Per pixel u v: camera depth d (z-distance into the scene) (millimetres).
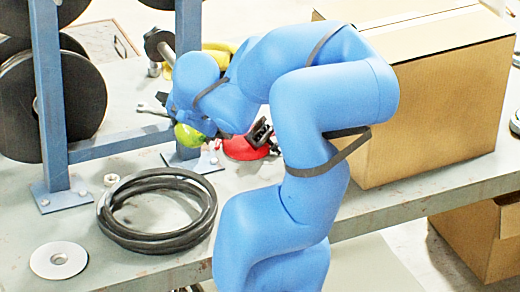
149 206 2073
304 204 1455
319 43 1476
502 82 2165
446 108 2128
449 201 2175
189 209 2071
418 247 3053
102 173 2151
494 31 2101
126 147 2110
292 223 1482
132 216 2047
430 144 2162
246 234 1469
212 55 2417
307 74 1393
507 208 2795
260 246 1476
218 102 1718
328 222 1498
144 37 2208
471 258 2965
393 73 1423
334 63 1494
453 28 2104
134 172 2158
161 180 2106
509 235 2830
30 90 2003
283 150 1398
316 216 1472
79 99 2060
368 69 1414
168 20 4434
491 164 2230
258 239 1471
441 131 2157
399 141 2114
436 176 2189
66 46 2090
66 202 2065
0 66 2051
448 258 3020
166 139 2143
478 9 2170
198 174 2081
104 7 4500
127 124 2292
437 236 3095
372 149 2090
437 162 2200
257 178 2159
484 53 2096
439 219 3087
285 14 4516
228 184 2139
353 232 2099
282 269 1570
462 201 2193
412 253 3031
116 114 2320
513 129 2321
